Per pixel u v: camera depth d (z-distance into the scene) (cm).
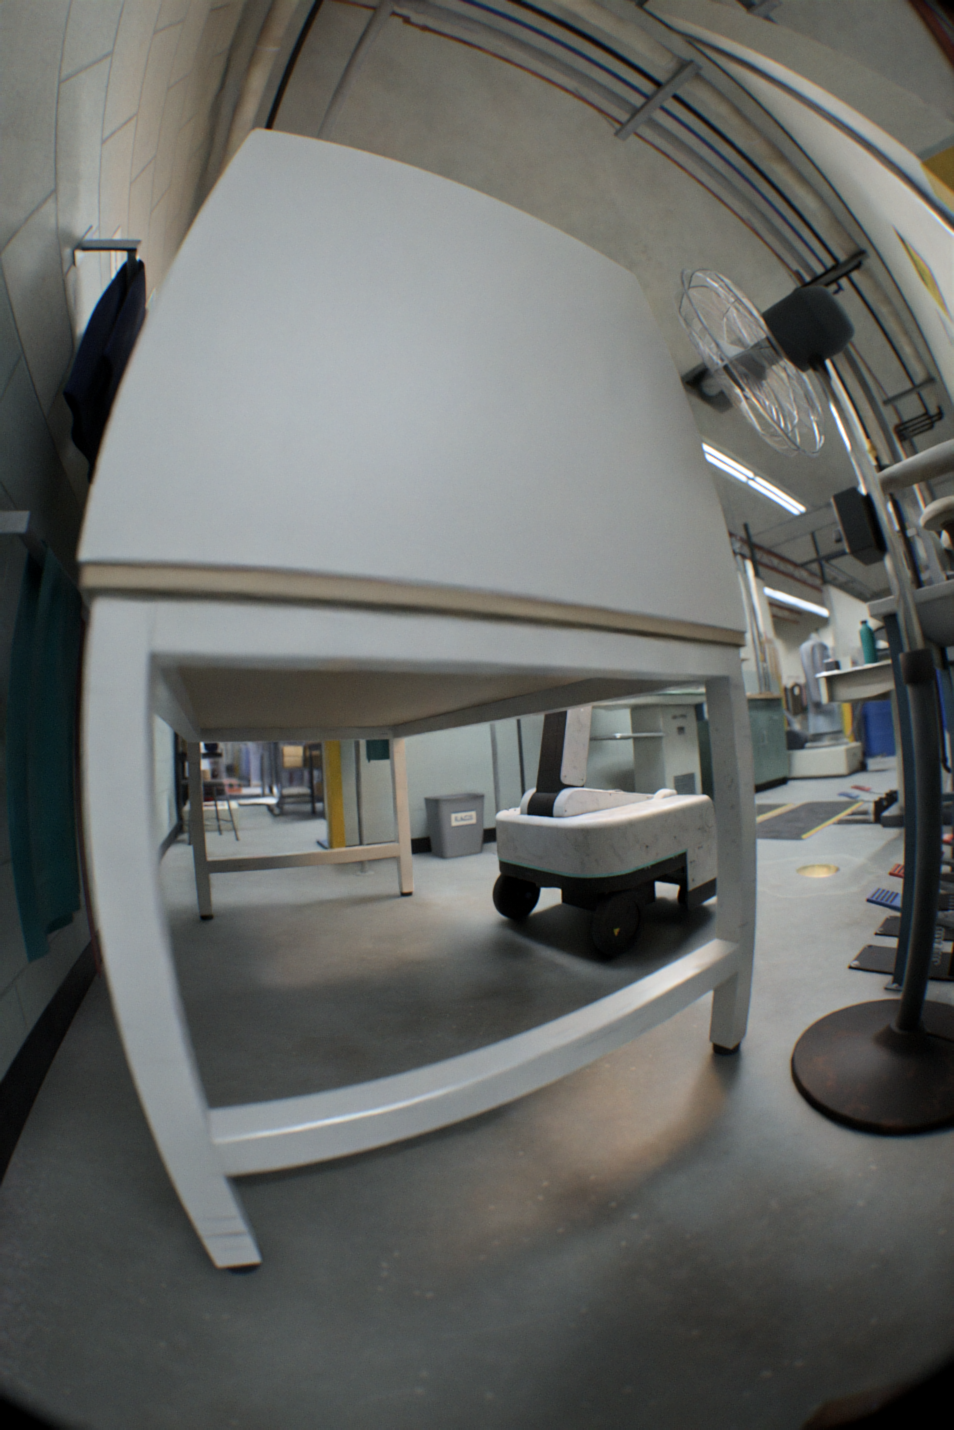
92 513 30.8
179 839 328.1
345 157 49.9
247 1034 78.1
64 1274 13.3
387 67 88.0
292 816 495.4
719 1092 50.6
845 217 126.8
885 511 51.2
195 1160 25.9
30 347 49.0
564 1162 43.2
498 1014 88.2
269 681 76.9
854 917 96.6
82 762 110.9
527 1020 84.5
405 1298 22.4
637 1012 50.0
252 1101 56.6
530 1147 47.2
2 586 59.7
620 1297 19.9
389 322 47.1
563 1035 46.3
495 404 52.0
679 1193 33.1
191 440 35.3
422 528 44.5
